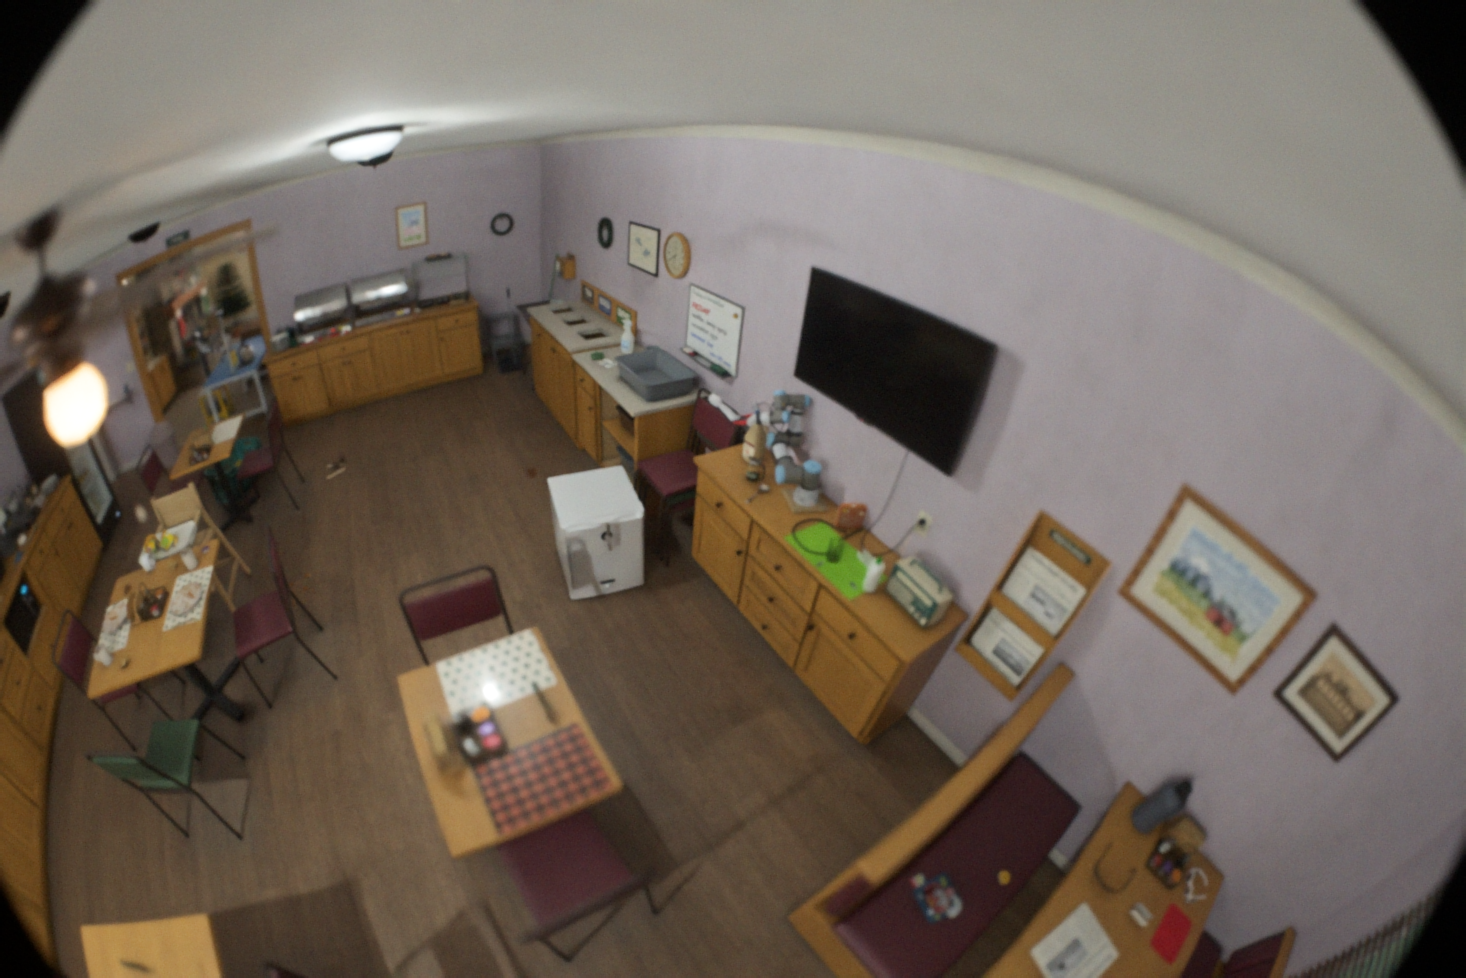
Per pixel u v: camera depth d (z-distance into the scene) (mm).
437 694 1677
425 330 4755
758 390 2992
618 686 2660
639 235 3576
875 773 2366
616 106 1616
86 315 380
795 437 2700
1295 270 621
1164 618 1359
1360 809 576
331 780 1901
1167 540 1310
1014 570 1854
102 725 1457
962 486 2024
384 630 2693
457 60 599
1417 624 483
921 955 1308
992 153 1313
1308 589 867
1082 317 1386
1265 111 168
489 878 1749
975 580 2084
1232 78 161
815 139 2006
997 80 493
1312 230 329
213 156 720
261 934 1145
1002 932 1652
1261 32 85
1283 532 944
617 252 3980
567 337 4001
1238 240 754
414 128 1662
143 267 2637
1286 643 954
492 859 1822
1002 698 2082
